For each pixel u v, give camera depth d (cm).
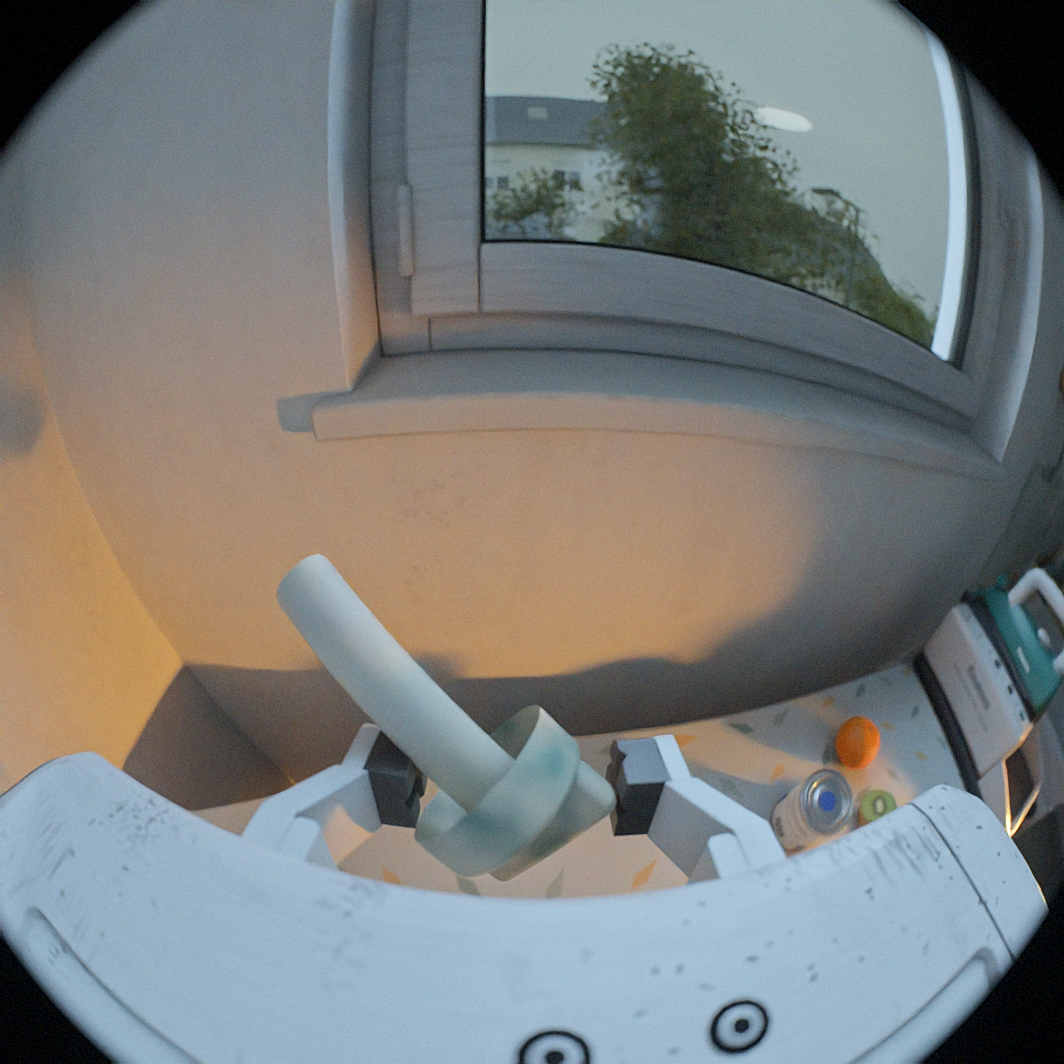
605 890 29.0
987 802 19.3
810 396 33.4
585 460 33.9
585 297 32.0
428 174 24.4
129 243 16.7
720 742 40.1
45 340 18.0
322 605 7.9
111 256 16.6
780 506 37.3
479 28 15.6
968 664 31.5
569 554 40.0
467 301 31.9
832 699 41.9
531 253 29.5
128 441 28.4
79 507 30.4
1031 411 24.6
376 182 25.8
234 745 63.1
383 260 30.6
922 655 43.1
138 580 40.4
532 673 52.0
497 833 6.2
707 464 34.2
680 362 36.4
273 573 40.2
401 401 27.6
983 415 34.7
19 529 19.4
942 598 53.1
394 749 8.1
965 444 34.2
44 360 19.3
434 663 50.1
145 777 36.3
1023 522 39.9
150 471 30.9
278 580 40.8
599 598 44.0
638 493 36.0
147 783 36.3
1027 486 33.6
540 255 29.6
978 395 32.5
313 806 6.0
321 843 5.4
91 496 31.4
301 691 55.0
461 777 7.5
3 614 16.0
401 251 28.0
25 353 16.2
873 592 48.0
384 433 28.9
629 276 30.6
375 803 7.5
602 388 28.8
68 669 26.2
